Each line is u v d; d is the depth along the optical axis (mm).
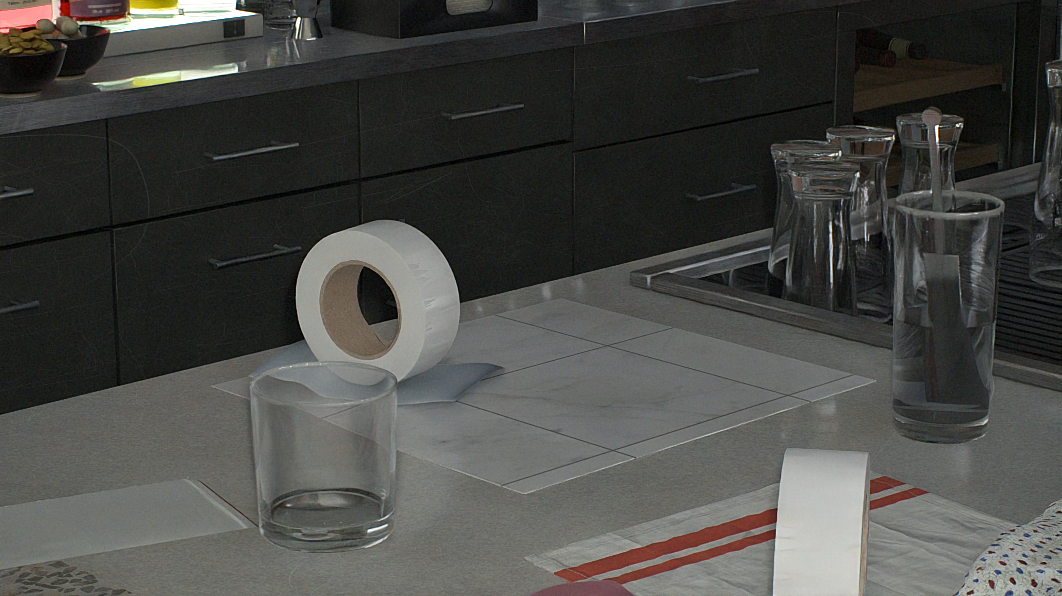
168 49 3083
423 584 1321
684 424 1589
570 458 1523
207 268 2960
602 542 1379
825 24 3688
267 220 3011
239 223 2981
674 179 3516
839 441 1558
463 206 3237
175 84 2852
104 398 1649
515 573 1336
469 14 3233
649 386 1671
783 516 1154
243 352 3023
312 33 3159
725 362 1727
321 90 3032
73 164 2799
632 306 1877
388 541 1384
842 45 3726
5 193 2705
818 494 1158
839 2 3670
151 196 2883
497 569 1342
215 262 2947
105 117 2793
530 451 1536
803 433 1574
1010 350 1932
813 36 3674
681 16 3434
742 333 1803
